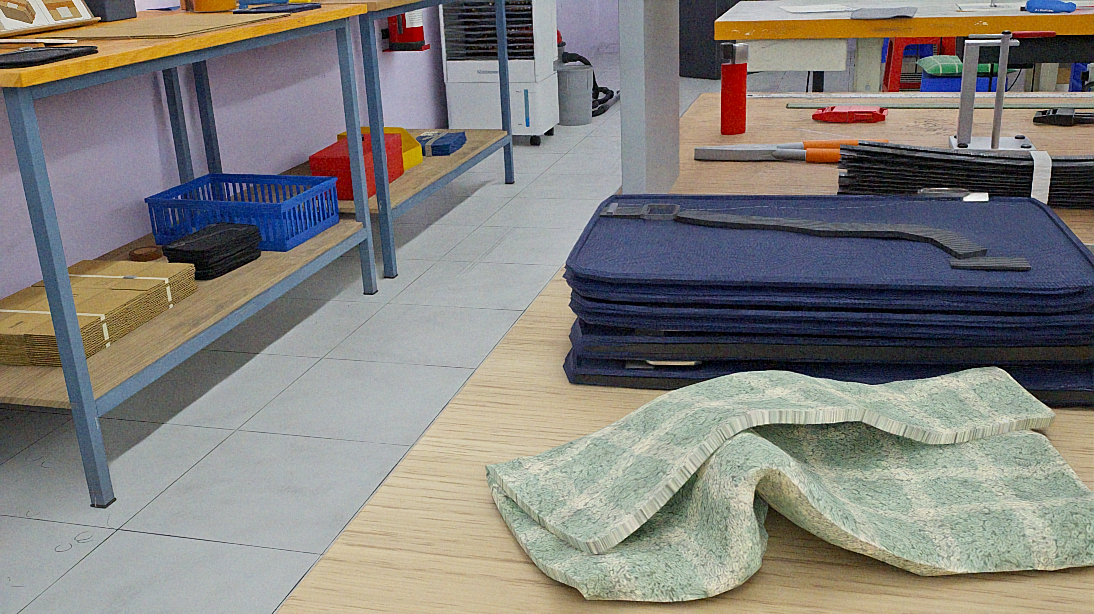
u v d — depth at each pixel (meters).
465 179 4.397
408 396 2.391
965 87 0.836
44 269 1.826
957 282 0.411
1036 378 0.423
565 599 0.313
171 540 1.863
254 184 3.041
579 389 0.453
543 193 4.114
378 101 3.030
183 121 3.057
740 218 0.509
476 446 0.408
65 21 2.434
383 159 3.082
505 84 4.150
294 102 3.789
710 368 0.453
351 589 0.323
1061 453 0.383
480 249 3.445
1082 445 0.388
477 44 4.843
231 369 2.584
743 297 0.430
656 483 0.323
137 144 2.965
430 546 0.343
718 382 0.381
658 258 0.466
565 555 0.321
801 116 1.025
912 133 0.927
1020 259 0.433
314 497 1.983
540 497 0.347
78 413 1.916
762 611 0.304
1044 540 0.314
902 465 0.362
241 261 2.628
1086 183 0.676
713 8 6.563
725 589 0.306
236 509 1.954
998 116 0.819
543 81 4.889
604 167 4.496
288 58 3.733
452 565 0.333
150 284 2.317
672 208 0.537
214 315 2.313
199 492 2.020
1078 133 0.897
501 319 2.829
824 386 0.383
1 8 2.279
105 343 2.151
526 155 4.795
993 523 0.320
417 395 2.394
